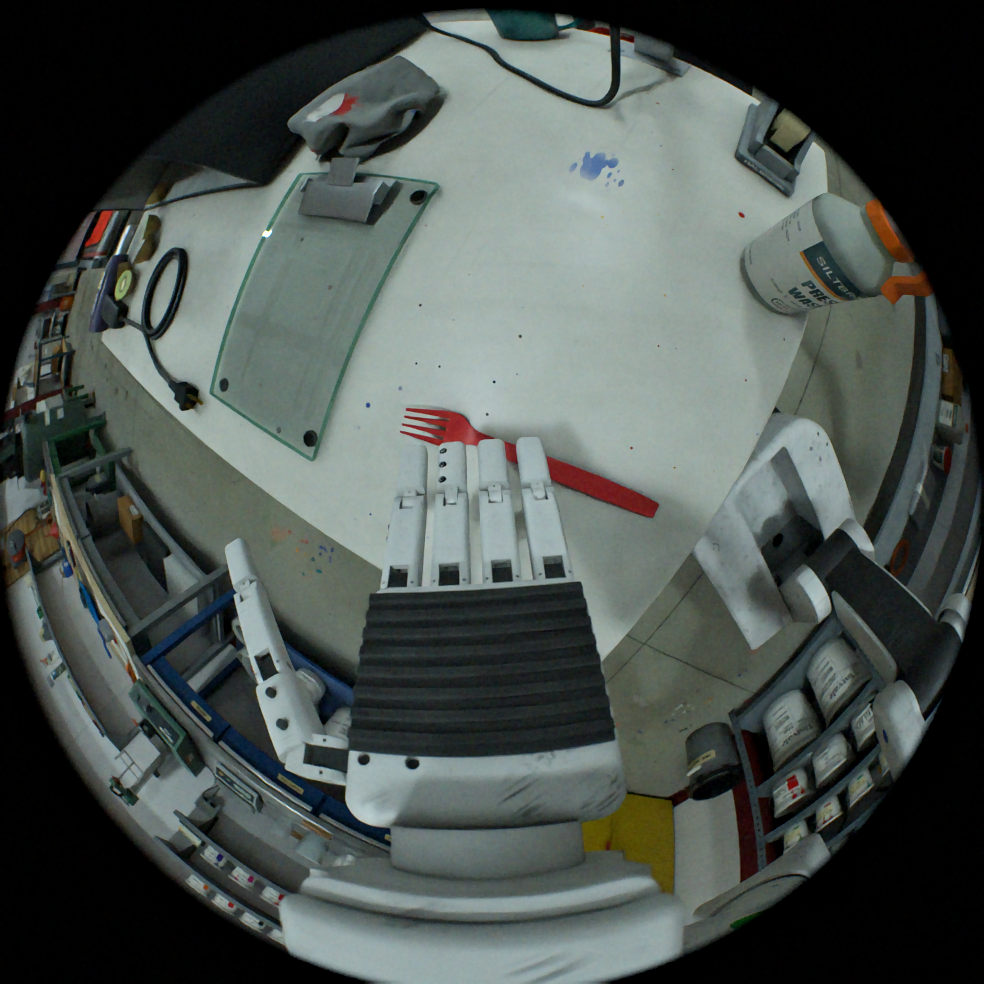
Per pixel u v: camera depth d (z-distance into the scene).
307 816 0.763
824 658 0.962
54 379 1.887
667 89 0.118
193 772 0.851
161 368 0.334
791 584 0.587
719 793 1.086
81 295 1.642
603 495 0.268
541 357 0.253
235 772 0.793
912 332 0.520
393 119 0.171
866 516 0.913
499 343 0.256
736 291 0.200
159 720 0.759
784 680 1.113
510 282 0.240
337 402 0.297
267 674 0.108
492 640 0.107
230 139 0.124
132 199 0.176
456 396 0.275
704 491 0.255
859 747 0.451
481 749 0.080
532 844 0.052
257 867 0.678
